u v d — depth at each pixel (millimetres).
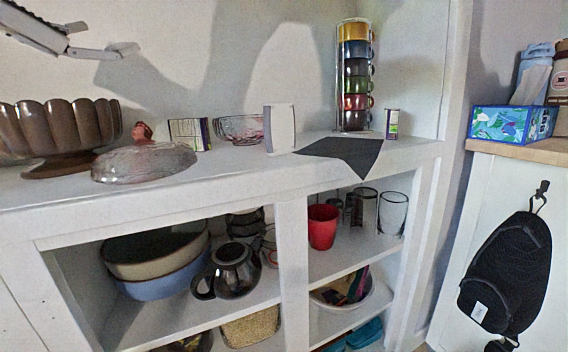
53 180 279
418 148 412
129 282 335
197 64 489
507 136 430
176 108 494
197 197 256
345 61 548
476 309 455
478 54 468
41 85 375
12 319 211
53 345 236
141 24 422
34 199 212
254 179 282
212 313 368
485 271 452
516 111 408
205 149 423
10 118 239
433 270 637
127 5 403
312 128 662
